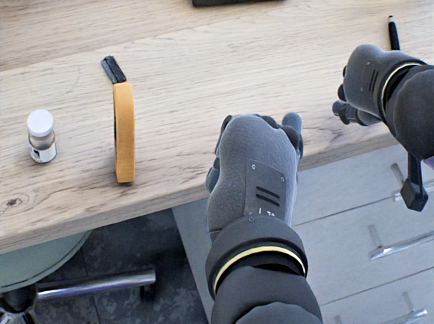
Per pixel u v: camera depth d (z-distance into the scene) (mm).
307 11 1049
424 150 718
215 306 499
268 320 467
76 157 903
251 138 566
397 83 813
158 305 1642
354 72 864
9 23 999
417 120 709
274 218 529
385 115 797
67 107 938
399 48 1015
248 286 498
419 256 1293
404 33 1043
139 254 1699
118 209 878
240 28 1024
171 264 1693
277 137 580
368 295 1332
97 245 1702
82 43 991
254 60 997
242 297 494
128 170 866
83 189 882
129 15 1021
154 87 963
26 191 874
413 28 1049
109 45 992
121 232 1723
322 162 951
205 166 910
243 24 1028
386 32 1041
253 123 573
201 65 987
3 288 1123
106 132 924
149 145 919
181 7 1035
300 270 529
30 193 874
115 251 1698
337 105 928
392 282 1330
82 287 1510
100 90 955
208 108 953
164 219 1748
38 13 1011
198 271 1529
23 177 883
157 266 1688
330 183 1033
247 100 964
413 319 1356
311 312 510
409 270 1319
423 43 1036
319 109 965
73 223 868
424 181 1043
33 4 1019
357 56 864
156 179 896
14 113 928
